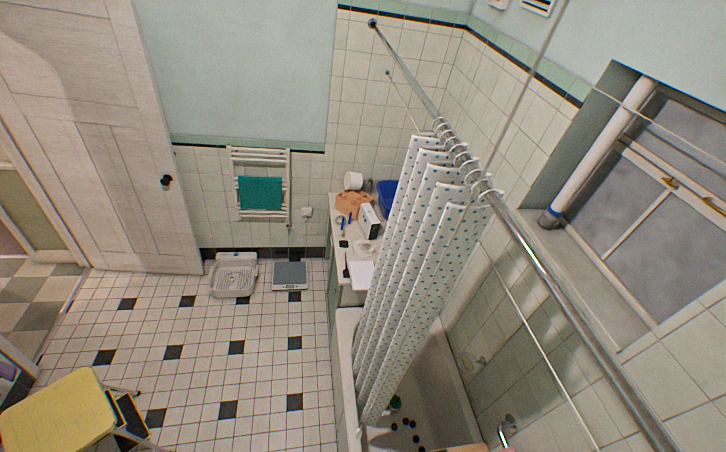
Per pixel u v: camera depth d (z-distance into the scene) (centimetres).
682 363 83.1
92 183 205.8
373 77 201.5
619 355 99.0
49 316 227.5
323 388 222.8
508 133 151.2
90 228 230.5
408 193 99.5
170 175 204.7
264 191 235.2
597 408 105.9
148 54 161.4
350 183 236.2
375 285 142.5
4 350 175.2
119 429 150.8
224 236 269.9
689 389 81.6
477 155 176.3
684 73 84.2
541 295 130.1
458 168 84.5
